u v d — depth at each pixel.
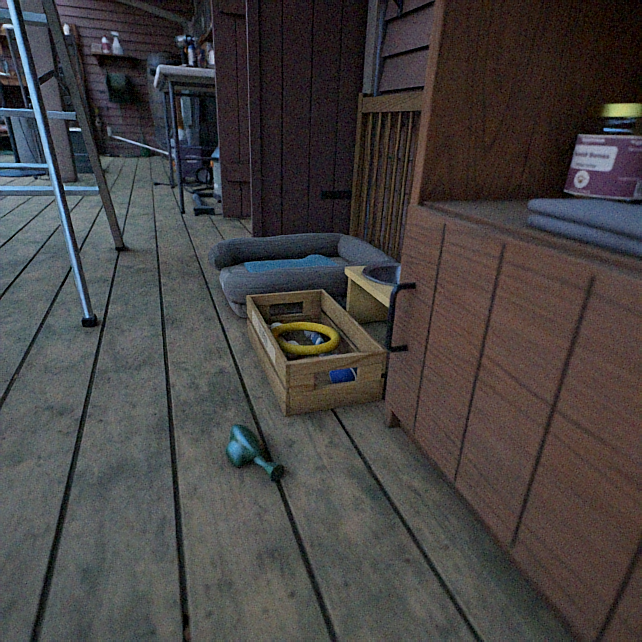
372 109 1.423
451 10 0.548
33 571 0.526
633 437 0.351
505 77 0.606
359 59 1.582
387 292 0.990
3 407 0.815
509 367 0.471
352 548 0.569
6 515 0.598
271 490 0.653
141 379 0.919
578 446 0.400
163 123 5.977
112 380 0.912
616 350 0.357
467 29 0.563
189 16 6.090
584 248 0.406
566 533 0.423
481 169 0.650
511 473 0.485
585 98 0.661
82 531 0.579
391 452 0.741
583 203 0.466
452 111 0.600
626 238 0.387
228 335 1.124
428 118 0.593
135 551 0.555
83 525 0.587
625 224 0.384
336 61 1.554
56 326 1.134
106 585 0.514
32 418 0.788
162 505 0.622
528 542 0.472
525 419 0.457
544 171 0.689
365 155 1.559
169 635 0.467
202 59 5.362
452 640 0.472
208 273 1.579
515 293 0.452
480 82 0.597
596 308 0.369
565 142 0.681
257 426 0.795
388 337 0.650
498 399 0.492
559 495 0.426
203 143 3.993
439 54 0.564
